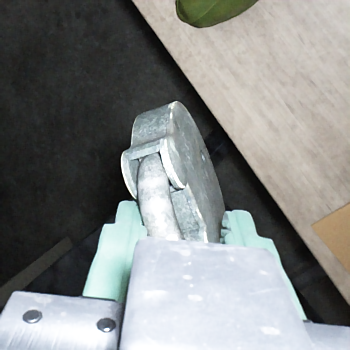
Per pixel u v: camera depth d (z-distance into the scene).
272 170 0.493
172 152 0.184
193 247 0.096
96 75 1.630
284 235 1.368
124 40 1.567
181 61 0.532
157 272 0.086
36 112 1.771
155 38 1.512
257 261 0.092
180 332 0.071
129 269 0.139
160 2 0.538
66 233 1.750
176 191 0.191
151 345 0.068
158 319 0.073
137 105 1.563
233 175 1.426
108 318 0.103
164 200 0.169
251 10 0.490
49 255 1.618
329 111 0.462
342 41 0.451
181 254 0.093
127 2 1.550
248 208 1.412
